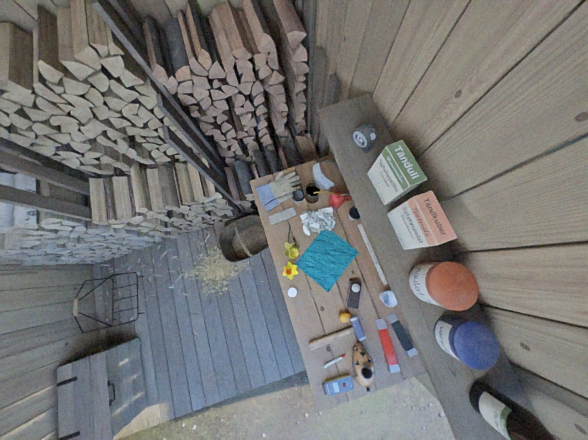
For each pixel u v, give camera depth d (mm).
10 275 1390
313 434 1576
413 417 1575
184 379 1700
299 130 1573
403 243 556
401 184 482
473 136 405
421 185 597
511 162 356
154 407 1660
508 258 416
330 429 1580
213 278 1889
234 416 1621
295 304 1018
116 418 1396
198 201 1393
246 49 914
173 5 939
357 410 1602
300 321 998
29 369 1334
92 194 1260
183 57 908
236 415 1626
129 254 1976
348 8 661
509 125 341
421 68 470
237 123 1383
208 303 1838
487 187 411
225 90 1062
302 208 1138
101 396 1383
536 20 274
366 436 1560
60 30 788
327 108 691
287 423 1600
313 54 1068
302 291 1032
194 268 1928
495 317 495
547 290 366
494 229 425
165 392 1682
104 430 1335
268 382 1671
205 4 971
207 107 1127
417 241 489
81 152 1131
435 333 508
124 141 1147
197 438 1599
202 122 1200
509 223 392
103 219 1247
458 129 431
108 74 869
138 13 927
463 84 392
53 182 1092
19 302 1390
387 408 1597
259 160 1558
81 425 1347
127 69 843
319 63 964
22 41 835
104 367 1425
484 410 435
